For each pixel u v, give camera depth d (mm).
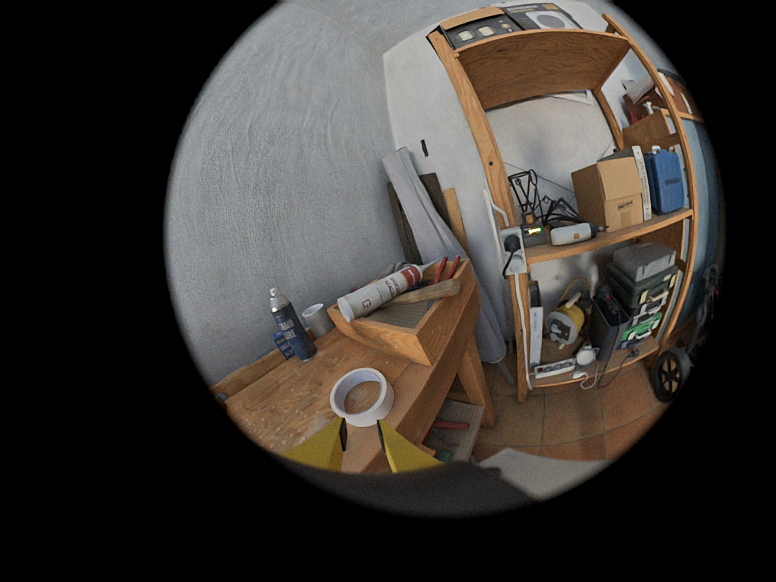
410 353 197
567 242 358
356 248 639
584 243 329
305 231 434
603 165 282
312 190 475
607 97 407
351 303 236
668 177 146
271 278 288
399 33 672
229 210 172
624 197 269
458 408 359
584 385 392
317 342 262
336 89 547
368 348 246
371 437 70
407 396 137
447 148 911
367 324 224
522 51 291
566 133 619
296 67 274
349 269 582
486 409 352
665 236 273
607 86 372
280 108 289
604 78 280
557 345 620
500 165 373
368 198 752
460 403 381
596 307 491
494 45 278
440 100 845
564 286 799
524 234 479
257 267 250
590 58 210
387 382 149
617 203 285
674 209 149
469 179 906
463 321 312
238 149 171
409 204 788
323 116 503
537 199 781
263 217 289
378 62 837
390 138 993
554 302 840
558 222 469
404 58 832
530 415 395
